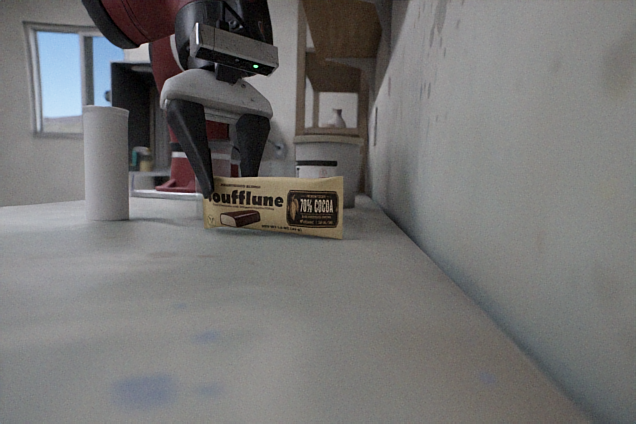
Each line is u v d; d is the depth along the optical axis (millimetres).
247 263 288
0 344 148
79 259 286
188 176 951
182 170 955
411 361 143
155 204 768
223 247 348
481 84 254
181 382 124
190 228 460
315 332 166
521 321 183
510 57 209
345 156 794
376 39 1272
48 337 154
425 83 444
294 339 158
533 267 174
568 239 147
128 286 224
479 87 258
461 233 284
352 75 2047
